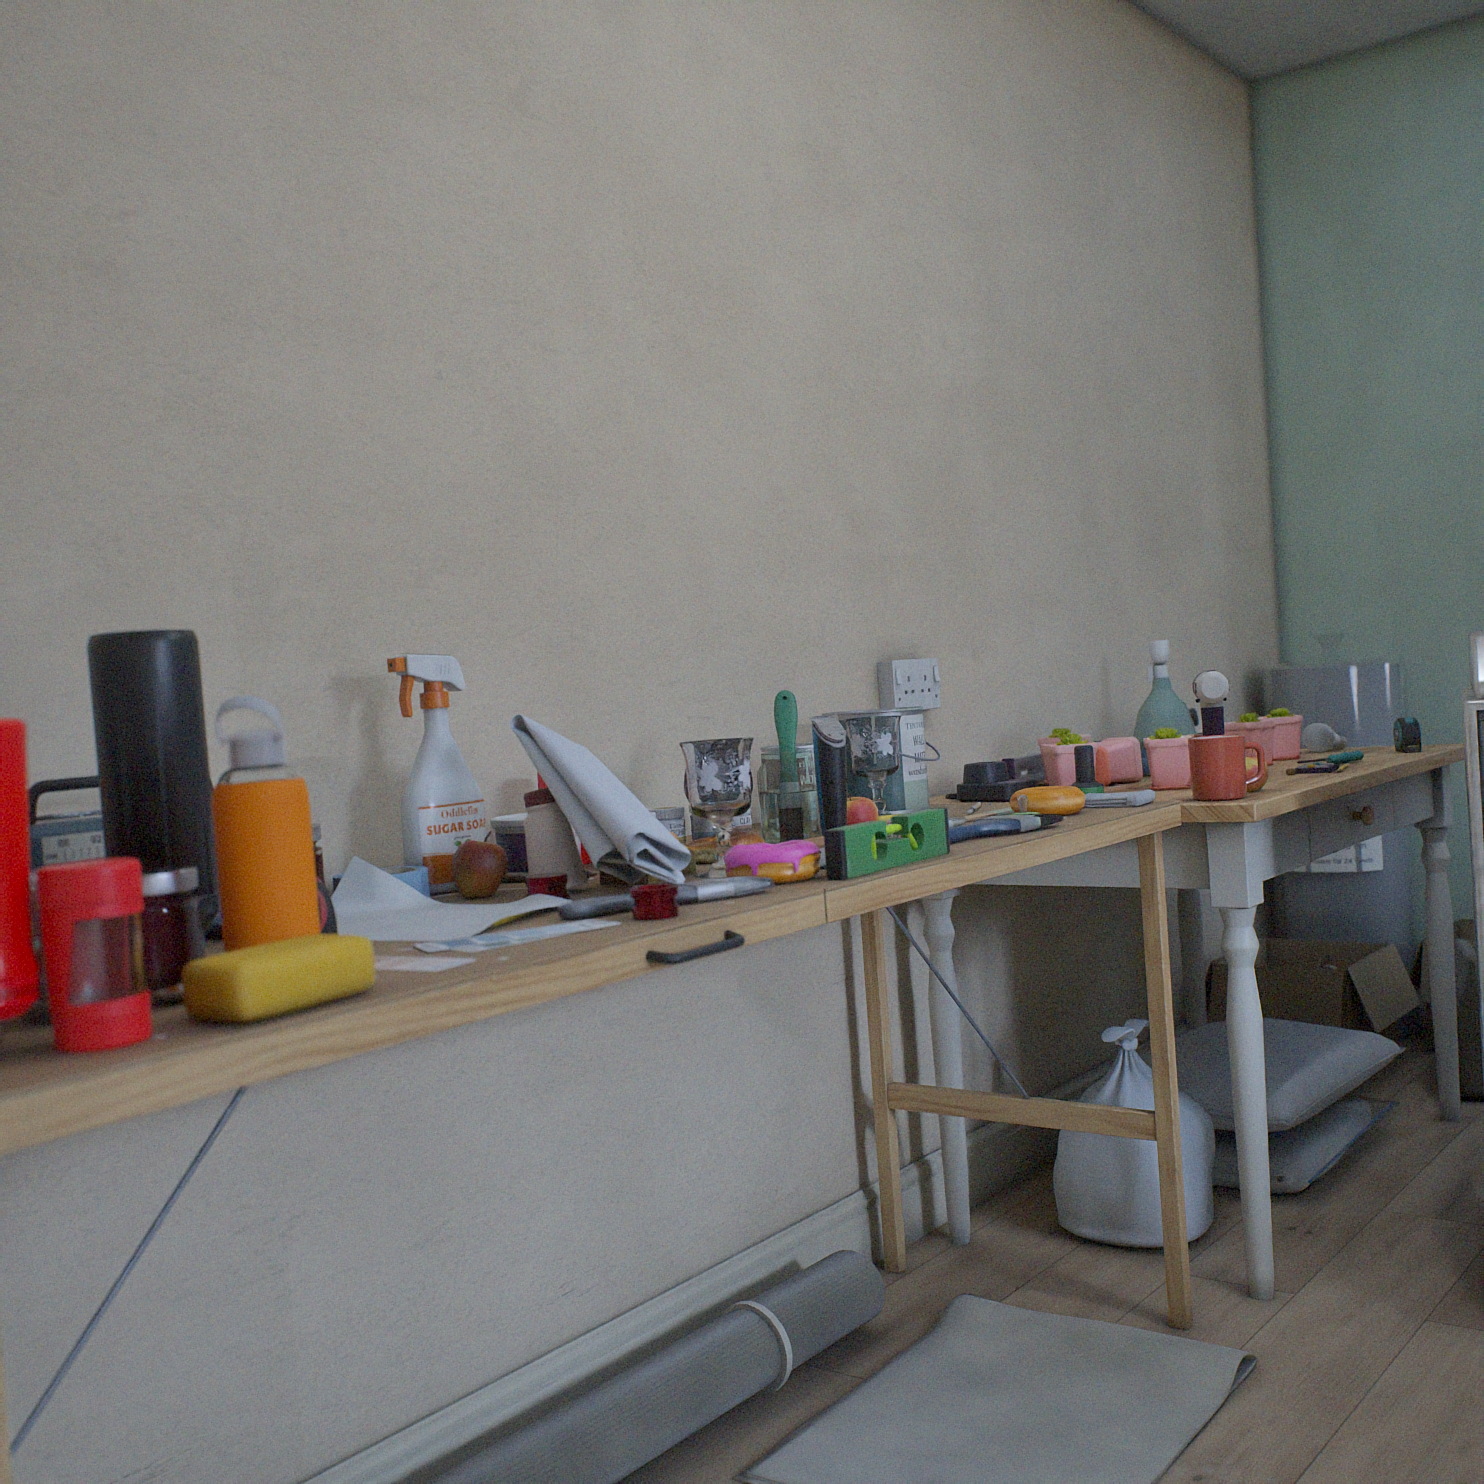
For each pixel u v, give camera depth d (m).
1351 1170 2.986
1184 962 3.559
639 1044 2.263
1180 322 3.858
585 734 2.197
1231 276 4.125
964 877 1.835
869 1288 2.365
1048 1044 3.218
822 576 2.652
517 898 1.719
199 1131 1.713
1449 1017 3.233
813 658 2.624
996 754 3.090
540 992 1.301
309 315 1.859
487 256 2.082
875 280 2.807
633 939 1.391
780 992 2.525
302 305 1.852
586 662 2.203
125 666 1.331
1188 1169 2.655
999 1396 2.147
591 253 2.238
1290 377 4.251
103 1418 1.620
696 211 2.423
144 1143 1.663
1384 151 4.069
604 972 1.361
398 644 1.946
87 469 1.637
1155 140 3.773
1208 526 3.956
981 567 3.068
